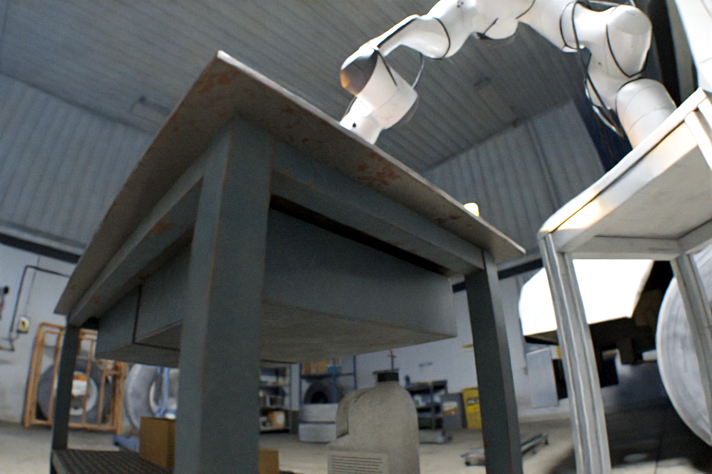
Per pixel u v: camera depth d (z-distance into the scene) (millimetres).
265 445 4514
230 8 4690
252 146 429
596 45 639
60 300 1144
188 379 320
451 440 4299
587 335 565
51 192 5237
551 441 3089
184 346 344
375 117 811
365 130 798
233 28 5038
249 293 366
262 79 388
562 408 5243
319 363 7675
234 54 5454
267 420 6627
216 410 300
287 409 7348
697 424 1146
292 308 573
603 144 7730
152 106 6314
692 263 671
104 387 4581
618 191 473
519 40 5328
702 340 610
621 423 3324
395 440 653
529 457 2492
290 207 638
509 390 728
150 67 5480
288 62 5739
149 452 1169
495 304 798
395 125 812
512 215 6860
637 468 1543
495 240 800
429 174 8595
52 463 1055
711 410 561
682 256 677
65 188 5430
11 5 3875
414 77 6144
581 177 6063
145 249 651
